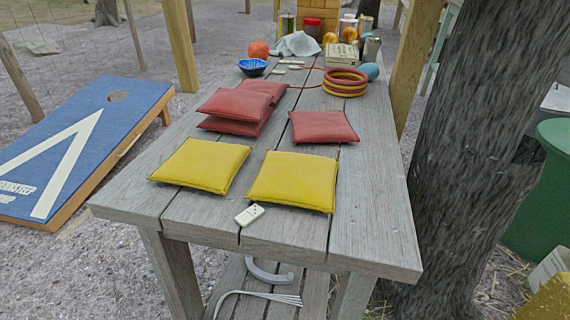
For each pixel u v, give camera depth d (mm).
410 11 850
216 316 895
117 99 2599
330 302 1148
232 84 948
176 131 695
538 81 645
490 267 1296
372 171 591
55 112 1900
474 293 1191
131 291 1160
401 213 497
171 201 513
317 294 962
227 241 471
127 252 1307
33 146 1673
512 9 599
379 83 997
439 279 946
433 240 891
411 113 2547
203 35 4604
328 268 534
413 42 875
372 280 507
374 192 539
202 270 1245
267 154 587
